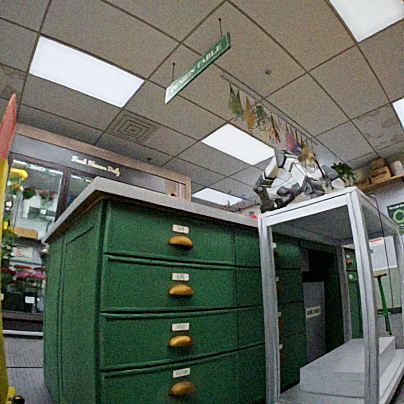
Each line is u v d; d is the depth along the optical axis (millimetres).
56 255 1240
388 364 991
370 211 918
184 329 809
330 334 1624
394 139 3719
